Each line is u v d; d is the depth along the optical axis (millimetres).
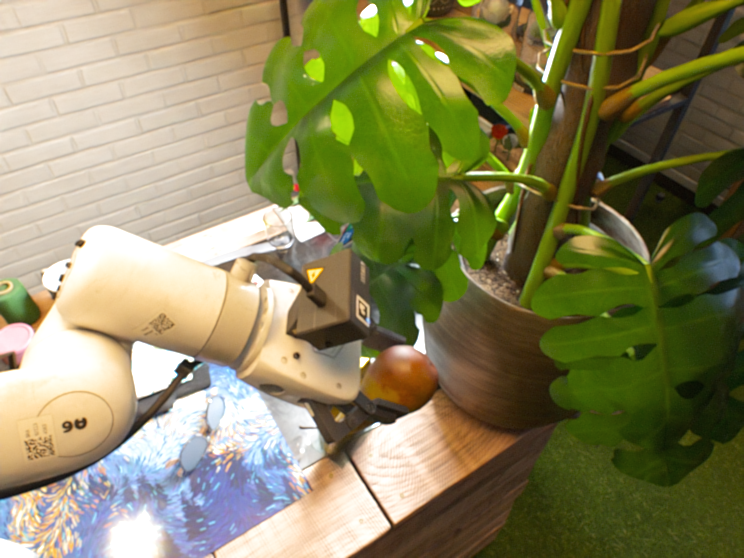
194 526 762
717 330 506
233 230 1196
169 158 1868
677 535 1614
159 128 1783
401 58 399
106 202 1843
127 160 1789
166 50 1636
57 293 375
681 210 2663
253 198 2181
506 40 372
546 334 534
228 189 2087
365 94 408
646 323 494
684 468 571
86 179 1755
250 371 424
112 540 749
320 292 392
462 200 519
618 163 2943
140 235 2000
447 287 609
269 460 829
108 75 1592
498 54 373
